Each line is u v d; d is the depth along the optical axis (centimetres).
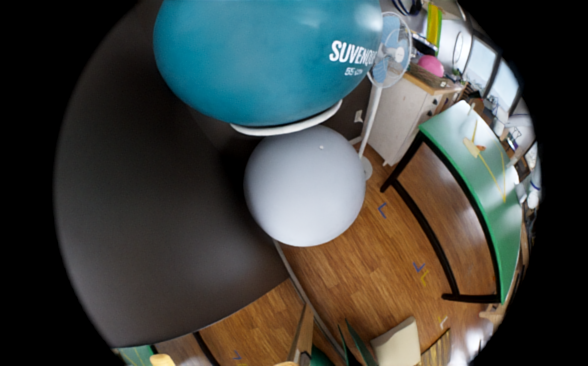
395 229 90.9
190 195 29.3
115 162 8.4
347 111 94.4
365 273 80.8
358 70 15.3
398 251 82.6
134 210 11.1
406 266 75.5
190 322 9.8
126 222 8.8
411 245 81.9
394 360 28.9
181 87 12.4
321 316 70.6
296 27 7.6
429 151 118.6
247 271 37.3
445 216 83.2
